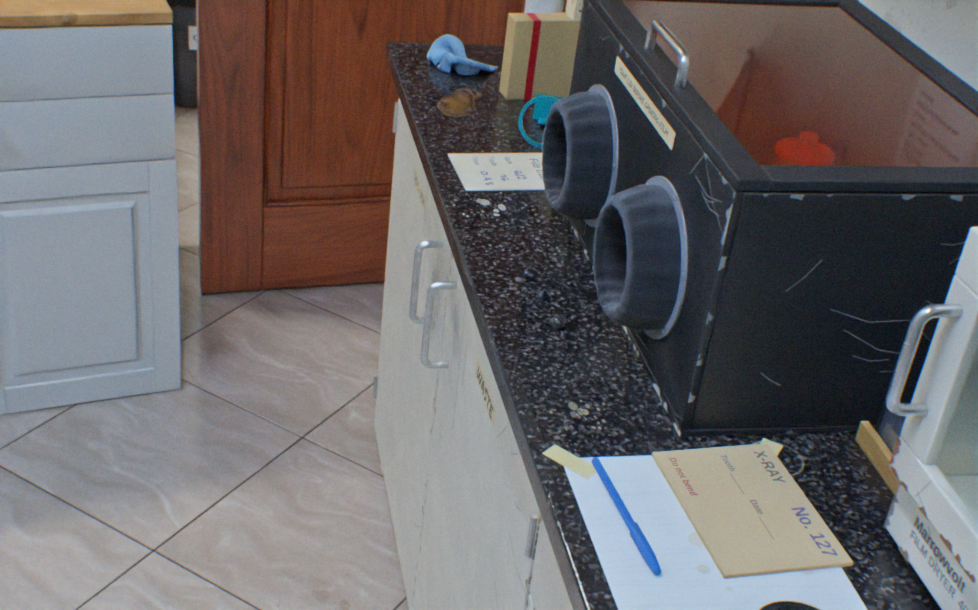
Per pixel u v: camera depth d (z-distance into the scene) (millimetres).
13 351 2433
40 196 2294
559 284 1421
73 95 2226
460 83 1903
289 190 2870
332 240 2953
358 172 2888
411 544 1979
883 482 1172
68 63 2195
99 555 2193
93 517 2273
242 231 2872
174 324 2532
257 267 2931
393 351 2150
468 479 1553
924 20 1545
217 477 2396
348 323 2895
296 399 2629
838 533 1104
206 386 2636
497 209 1563
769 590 1034
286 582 2181
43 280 2378
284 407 2601
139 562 2190
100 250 2391
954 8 1485
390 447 2192
